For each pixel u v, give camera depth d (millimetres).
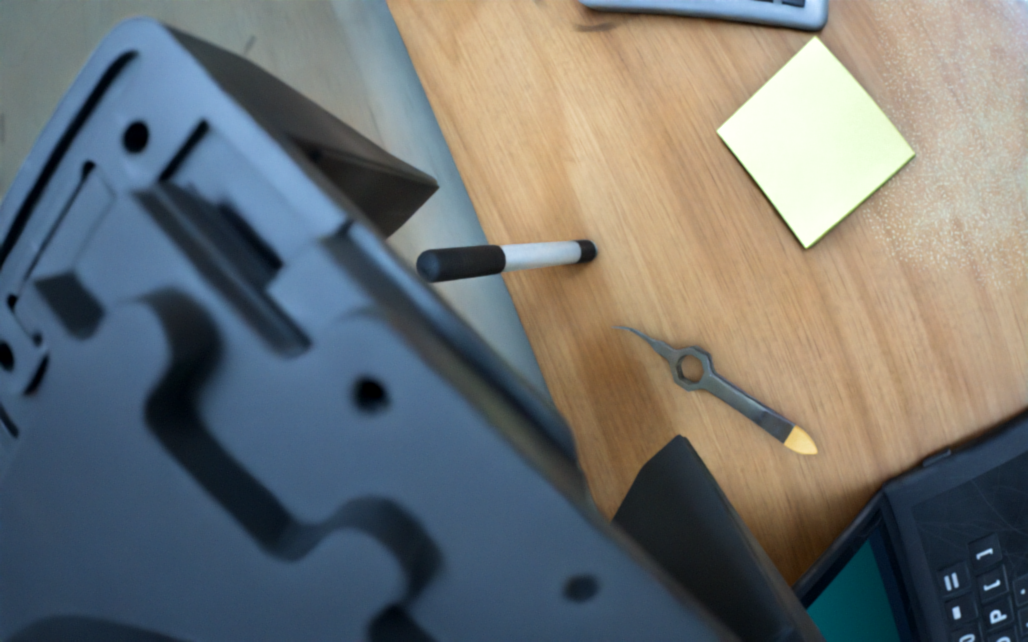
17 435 59
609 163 366
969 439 247
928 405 262
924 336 261
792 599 84
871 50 256
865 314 281
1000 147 221
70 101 51
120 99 50
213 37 355
